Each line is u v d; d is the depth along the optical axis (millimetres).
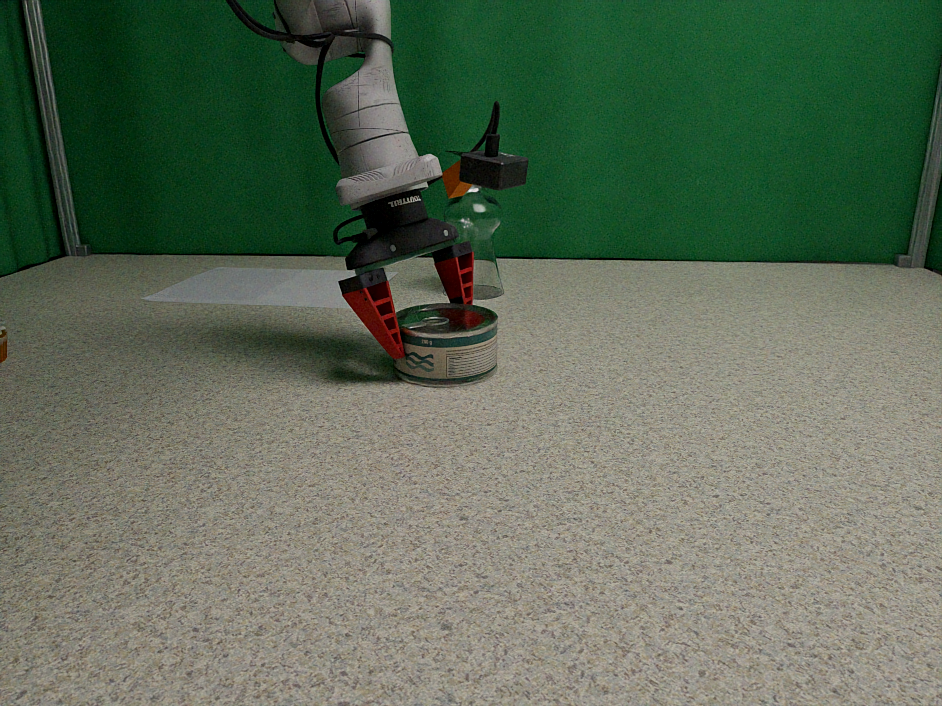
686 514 448
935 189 1078
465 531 432
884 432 556
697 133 1110
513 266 1138
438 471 503
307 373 689
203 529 435
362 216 693
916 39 1039
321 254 1236
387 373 688
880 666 323
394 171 602
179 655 334
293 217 1227
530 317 865
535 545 418
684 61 1080
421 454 528
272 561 404
